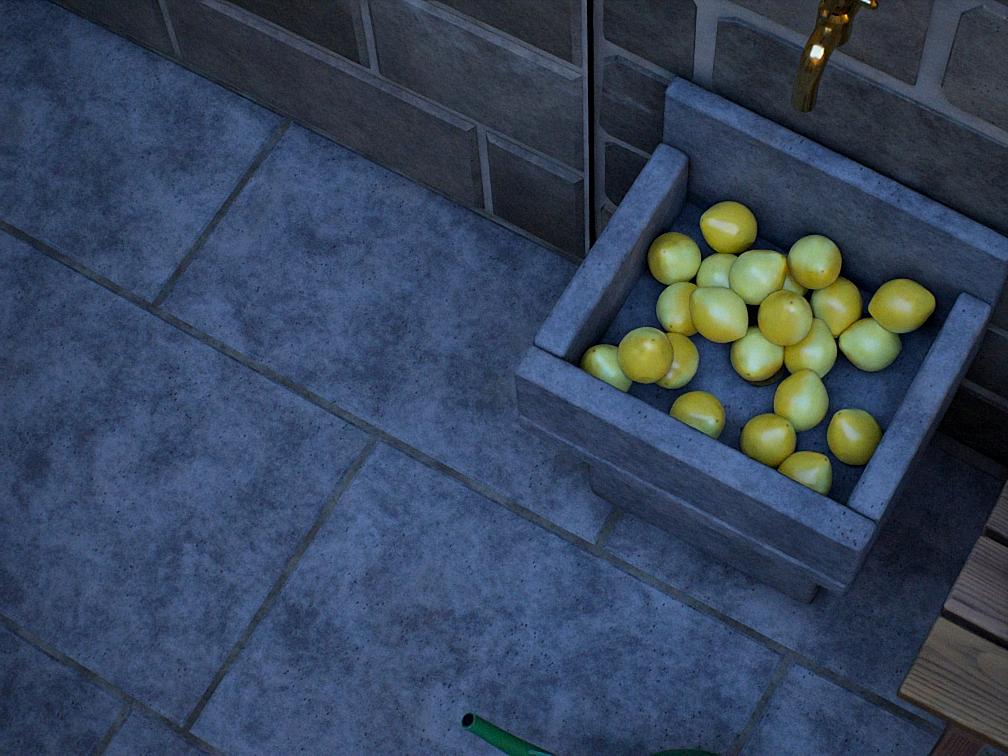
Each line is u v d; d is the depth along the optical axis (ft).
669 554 8.502
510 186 8.768
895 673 8.277
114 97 9.451
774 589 8.434
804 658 8.321
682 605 8.412
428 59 8.169
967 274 7.224
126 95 9.454
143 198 9.220
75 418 8.770
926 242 7.193
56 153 9.328
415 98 8.565
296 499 8.611
